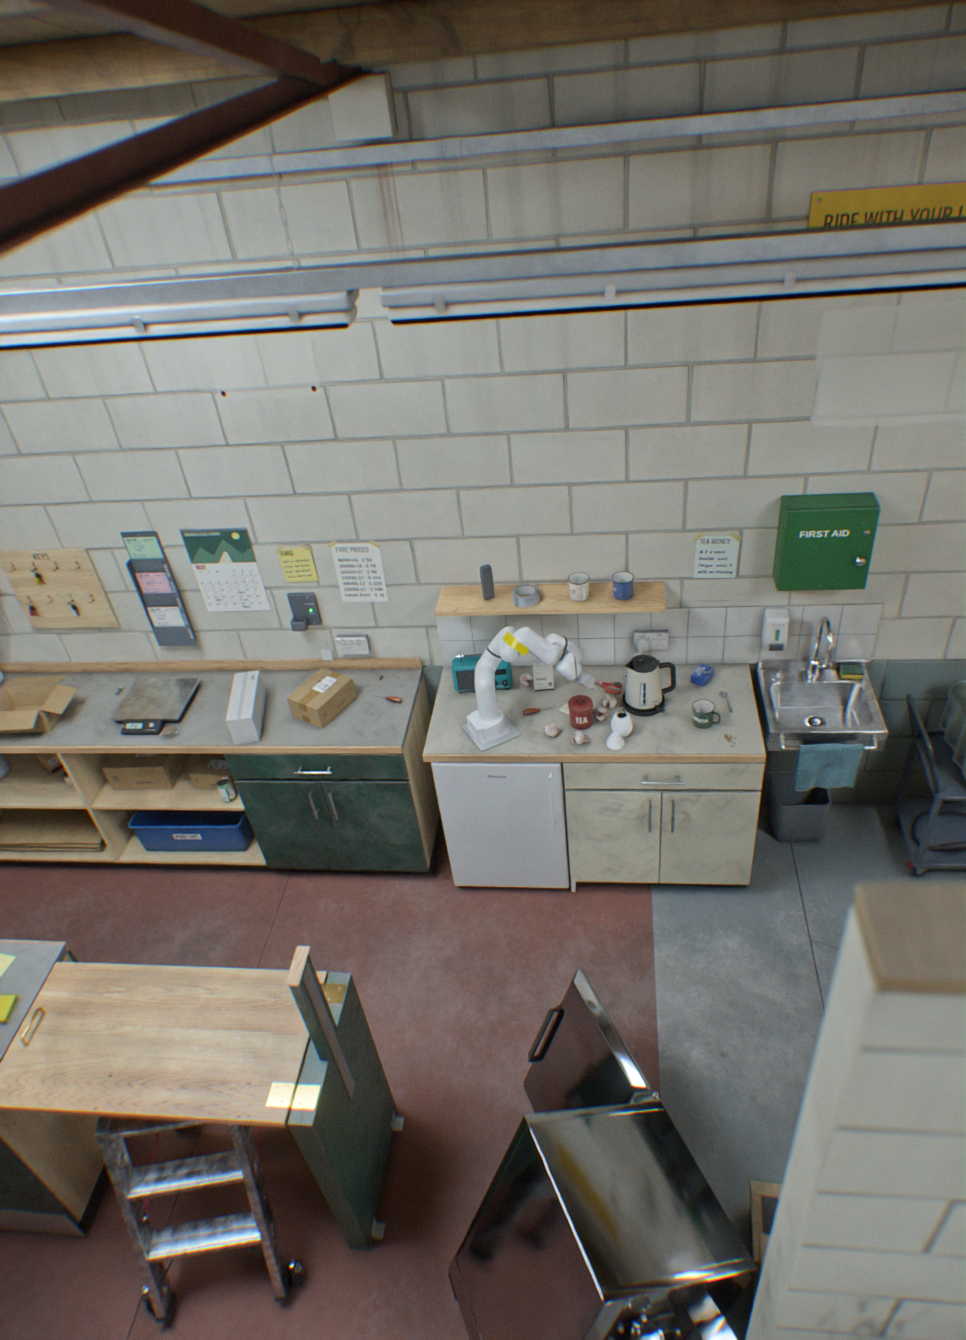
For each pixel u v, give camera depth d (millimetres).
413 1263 3042
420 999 3825
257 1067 2668
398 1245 3090
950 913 1124
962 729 3727
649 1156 2557
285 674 4226
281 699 4079
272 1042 2727
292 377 3360
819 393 3199
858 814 4397
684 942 3923
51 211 1214
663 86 2677
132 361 3382
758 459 3379
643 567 3724
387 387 3348
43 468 3713
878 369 3127
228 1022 2794
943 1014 1118
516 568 3790
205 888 4414
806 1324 1853
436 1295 2962
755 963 3811
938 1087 1229
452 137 2773
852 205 2817
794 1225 1617
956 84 2604
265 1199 2893
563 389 3287
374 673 4168
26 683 4138
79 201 1278
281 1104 2570
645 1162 2533
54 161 2972
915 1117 1285
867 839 4272
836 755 3612
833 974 3737
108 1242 3184
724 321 3081
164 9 1474
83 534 3899
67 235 3118
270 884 4396
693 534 3606
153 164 1484
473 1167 3268
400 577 3876
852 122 2690
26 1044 2790
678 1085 3434
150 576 3972
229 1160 2846
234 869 4488
